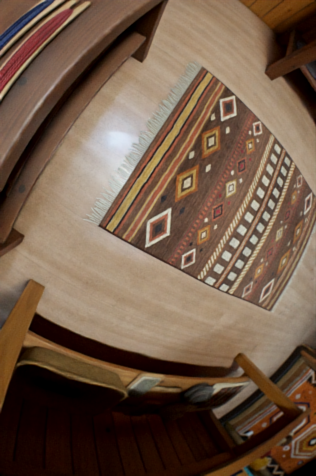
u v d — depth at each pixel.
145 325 0.712
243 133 0.735
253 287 0.808
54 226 0.625
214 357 0.818
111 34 0.222
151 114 0.663
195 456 0.266
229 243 0.751
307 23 0.487
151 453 0.299
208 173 0.711
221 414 1.009
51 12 0.189
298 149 0.828
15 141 0.201
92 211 0.646
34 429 0.269
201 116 0.693
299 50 0.499
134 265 0.685
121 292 0.683
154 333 0.724
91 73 0.473
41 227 0.617
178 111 0.675
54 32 0.185
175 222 0.697
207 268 0.739
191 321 0.755
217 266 0.748
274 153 0.779
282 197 0.805
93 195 0.644
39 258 0.620
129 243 0.671
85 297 0.659
